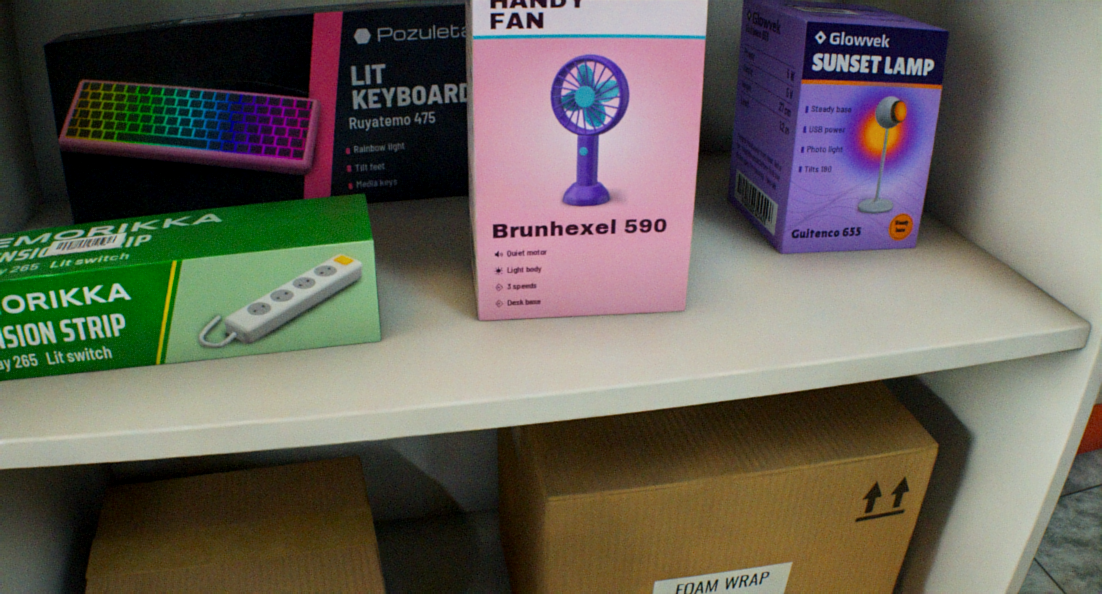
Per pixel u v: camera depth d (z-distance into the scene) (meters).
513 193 0.457
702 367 0.446
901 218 0.580
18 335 0.414
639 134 0.450
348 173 0.646
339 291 0.449
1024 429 0.564
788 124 0.549
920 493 0.617
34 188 0.661
